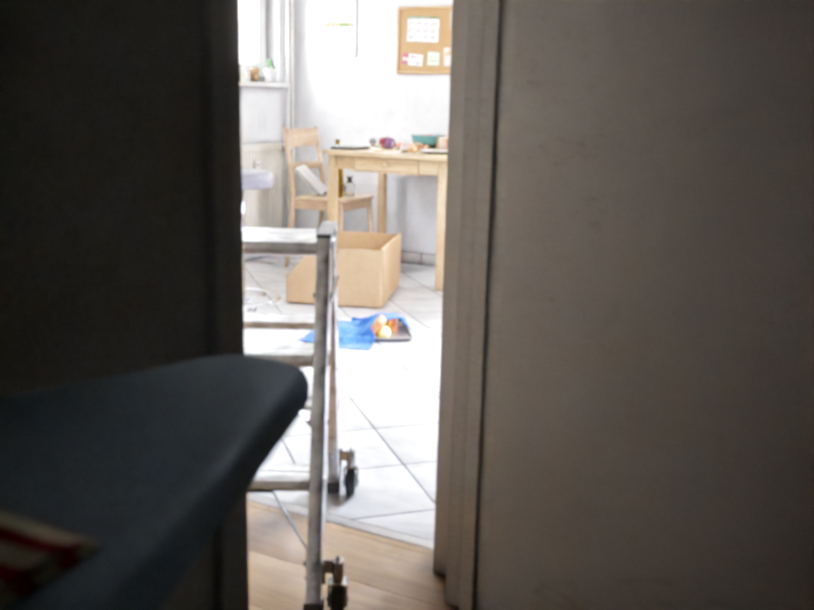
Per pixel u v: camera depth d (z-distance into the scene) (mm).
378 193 5859
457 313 1810
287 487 1850
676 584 1648
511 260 1687
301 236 1995
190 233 896
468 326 1804
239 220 948
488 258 1751
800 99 1401
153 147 835
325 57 5947
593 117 1563
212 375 652
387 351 3881
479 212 1734
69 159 750
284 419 596
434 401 3254
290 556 2138
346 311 4578
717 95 1459
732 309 1510
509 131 1689
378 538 2235
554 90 1587
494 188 1724
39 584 370
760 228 1465
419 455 2760
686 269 1534
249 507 2385
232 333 958
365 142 5932
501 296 1760
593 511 1701
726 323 1519
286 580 2032
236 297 958
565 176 1607
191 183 888
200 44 875
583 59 1553
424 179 5789
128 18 788
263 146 5741
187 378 643
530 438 1737
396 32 5683
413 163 5044
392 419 3063
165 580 399
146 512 437
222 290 934
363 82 5855
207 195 911
